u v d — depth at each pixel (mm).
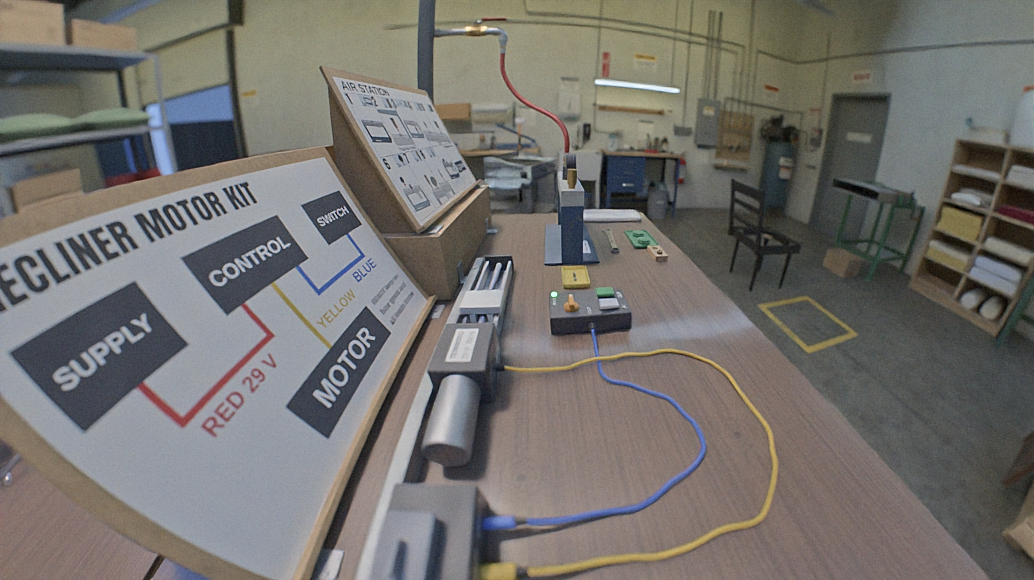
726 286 2346
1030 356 1194
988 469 642
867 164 3361
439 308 459
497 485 213
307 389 187
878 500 183
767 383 355
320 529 119
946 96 2078
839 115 3719
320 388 201
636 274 647
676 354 413
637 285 602
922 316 1867
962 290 1901
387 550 107
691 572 154
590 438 277
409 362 337
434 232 452
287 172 253
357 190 400
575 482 228
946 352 1419
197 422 85
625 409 317
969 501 563
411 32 2866
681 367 388
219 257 146
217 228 150
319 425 180
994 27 1413
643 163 3723
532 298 528
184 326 101
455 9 2912
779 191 4393
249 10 1933
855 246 3505
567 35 3404
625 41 3599
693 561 162
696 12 3621
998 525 433
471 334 333
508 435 267
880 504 178
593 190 4145
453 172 685
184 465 64
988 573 319
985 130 1590
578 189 624
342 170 381
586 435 280
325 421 188
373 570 93
